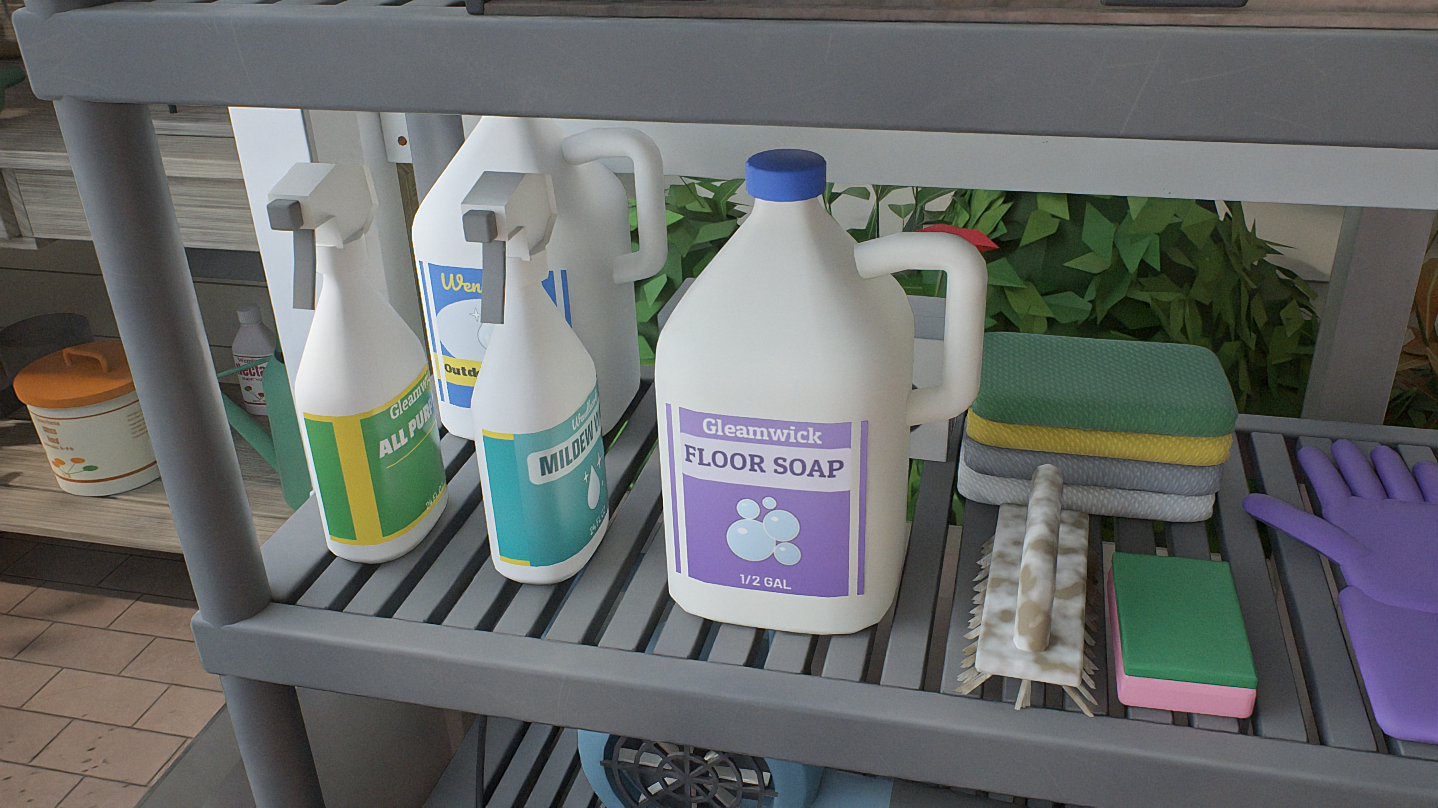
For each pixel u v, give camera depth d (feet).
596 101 1.798
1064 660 2.168
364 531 2.616
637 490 2.923
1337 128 1.577
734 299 2.203
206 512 2.392
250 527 2.490
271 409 6.121
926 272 4.284
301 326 3.695
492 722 3.983
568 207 2.858
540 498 2.470
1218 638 2.227
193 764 3.033
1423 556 2.509
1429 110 1.542
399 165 4.811
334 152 3.389
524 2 1.790
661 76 1.757
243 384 7.219
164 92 1.963
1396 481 2.750
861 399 2.164
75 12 1.943
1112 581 2.442
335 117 3.338
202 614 2.524
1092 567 2.569
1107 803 2.180
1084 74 1.620
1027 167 3.057
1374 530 2.595
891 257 2.219
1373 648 2.267
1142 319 4.174
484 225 2.193
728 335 2.192
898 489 2.372
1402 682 2.189
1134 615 2.292
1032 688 2.273
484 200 2.232
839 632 2.403
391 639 2.453
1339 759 2.091
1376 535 2.579
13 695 6.349
